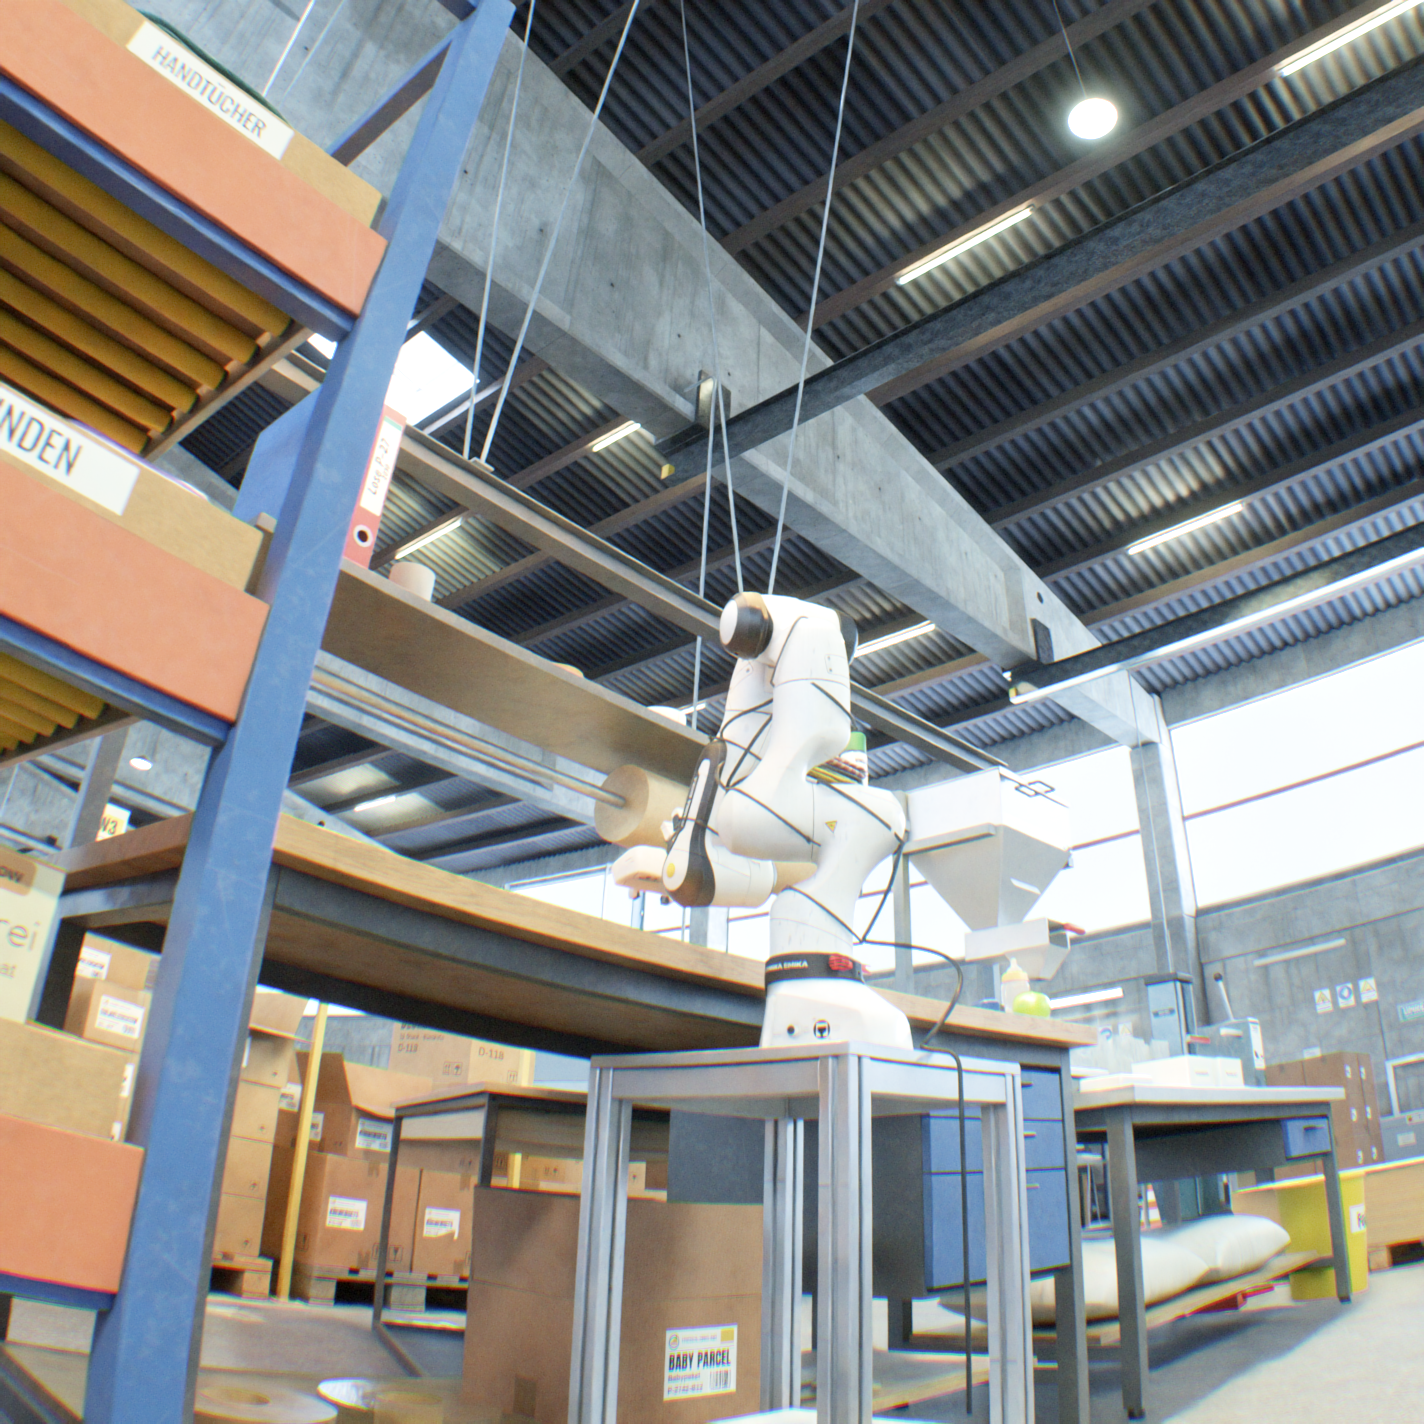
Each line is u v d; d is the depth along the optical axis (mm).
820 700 1527
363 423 894
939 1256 1498
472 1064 4314
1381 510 12634
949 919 16295
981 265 11432
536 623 16751
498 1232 1359
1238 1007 12591
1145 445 12689
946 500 13108
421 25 9221
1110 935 14387
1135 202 10637
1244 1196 3691
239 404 14361
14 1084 473
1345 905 12406
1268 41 9354
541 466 14039
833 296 11851
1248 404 11986
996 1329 1037
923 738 5166
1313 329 11321
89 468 689
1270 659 15068
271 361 1060
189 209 853
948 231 11194
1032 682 13176
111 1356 422
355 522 1761
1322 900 12648
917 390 12622
